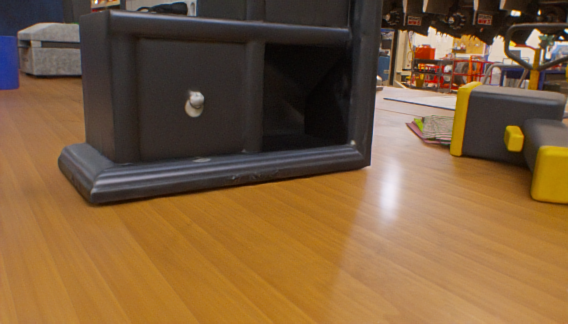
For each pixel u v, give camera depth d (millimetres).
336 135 421
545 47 12019
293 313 185
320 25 378
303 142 413
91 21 325
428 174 407
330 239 259
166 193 311
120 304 186
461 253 248
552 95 434
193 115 333
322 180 373
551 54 14078
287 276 215
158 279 207
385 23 11087
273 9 351
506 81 15411
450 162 456
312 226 276
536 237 275
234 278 211
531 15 7086
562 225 297
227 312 184
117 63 295
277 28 353
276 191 340
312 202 319
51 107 689
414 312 190
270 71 428
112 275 208
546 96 430
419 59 11636
